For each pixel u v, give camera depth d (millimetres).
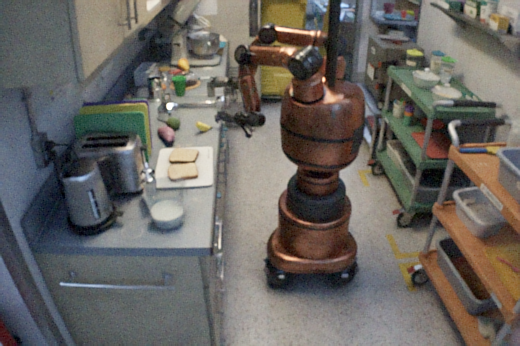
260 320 2098
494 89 2378
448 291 2001
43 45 909
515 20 1909
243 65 1834
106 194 1322
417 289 2278
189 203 1464
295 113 1783
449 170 1935
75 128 1563
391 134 3417
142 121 1580
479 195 2026
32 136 1293
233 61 3706
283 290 2286
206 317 1453
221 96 2191
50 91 1427
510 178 1548
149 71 2456
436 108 2271
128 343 1524
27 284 1196
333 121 1741
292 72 1665
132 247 1254
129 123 1578
